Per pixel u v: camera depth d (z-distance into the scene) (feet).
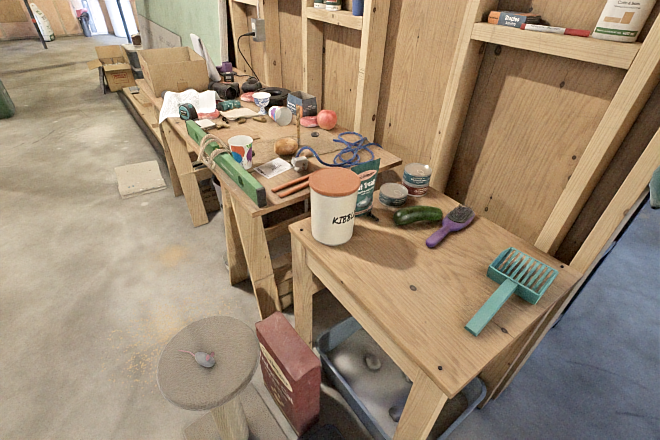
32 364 4.423
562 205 2.794
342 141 4.221
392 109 4.382
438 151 3.644
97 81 14.267
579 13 2.522
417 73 3.880
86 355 4.543
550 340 4.930
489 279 2.653
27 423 3.869
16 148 9.233
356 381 4.189
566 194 2.741
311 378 3.235
